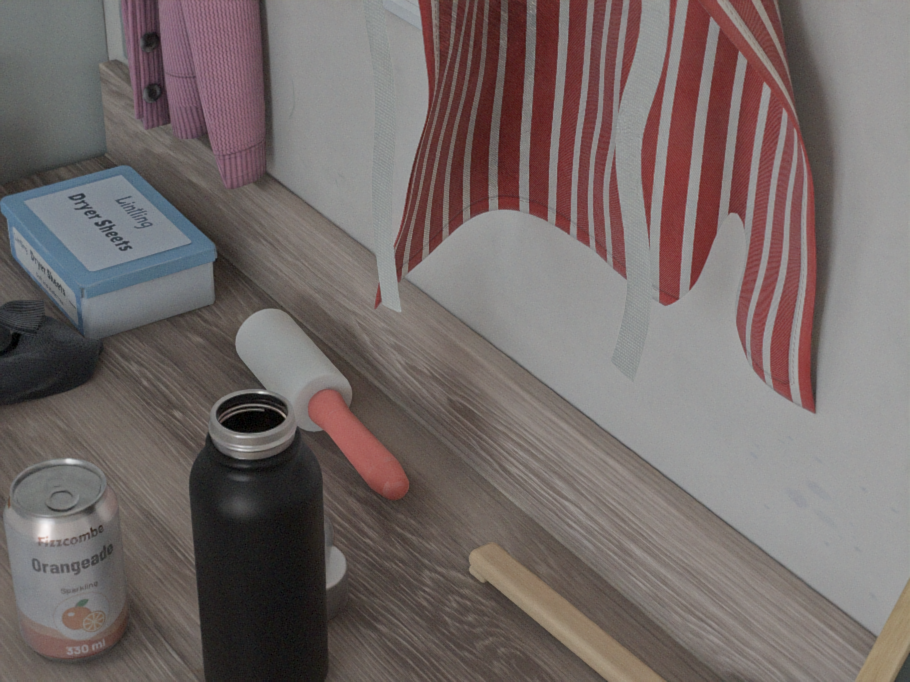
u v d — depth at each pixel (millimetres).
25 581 1078
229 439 986
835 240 944
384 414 1339
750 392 1040
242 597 1024
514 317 1223
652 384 1117
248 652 1046
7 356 1360
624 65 1011
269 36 1389
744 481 1070
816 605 1033
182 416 1334
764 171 964
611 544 1172
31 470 1090
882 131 893
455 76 1016
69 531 1056
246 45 1365
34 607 1086
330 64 1324
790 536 1050
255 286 1487
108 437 1311
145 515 1237
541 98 1097
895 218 904
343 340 1397
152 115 1450
